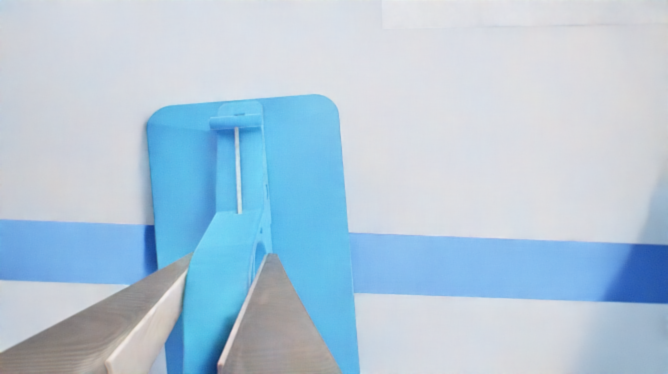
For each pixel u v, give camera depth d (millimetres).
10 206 176
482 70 180
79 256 177
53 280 177
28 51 176
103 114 177
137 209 177
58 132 177
